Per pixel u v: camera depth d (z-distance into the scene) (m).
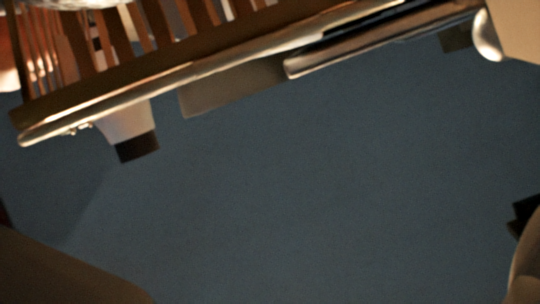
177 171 2.035
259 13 0.204
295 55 0.560
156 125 2.022
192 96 0.975
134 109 0.537
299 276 2.050
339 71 1.975
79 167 2.050
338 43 0.554
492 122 1.967
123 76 0.205
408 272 2.031
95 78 0.205
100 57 0.529
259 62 0.947
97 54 0.529
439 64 1.956
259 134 2.009
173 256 2.065
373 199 2.012
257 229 2.041
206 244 2.055
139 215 2.056
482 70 1.951
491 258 2.012
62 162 2.051
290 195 2.024
